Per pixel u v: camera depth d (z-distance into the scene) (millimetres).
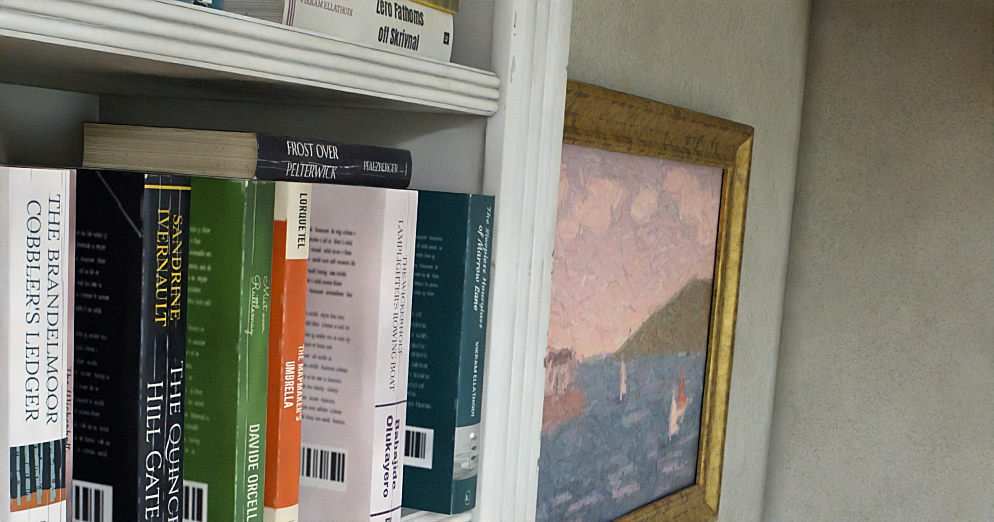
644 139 2025
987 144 2713
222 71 701
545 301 1051
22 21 568
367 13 818
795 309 2891
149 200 670
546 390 1874
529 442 1065
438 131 973
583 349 1965
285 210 779
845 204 2823
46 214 575
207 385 714
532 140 1001
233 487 719
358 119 992
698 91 2273
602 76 1927
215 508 725
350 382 839
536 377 1057
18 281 568
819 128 2815
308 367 847
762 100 2580
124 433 693
